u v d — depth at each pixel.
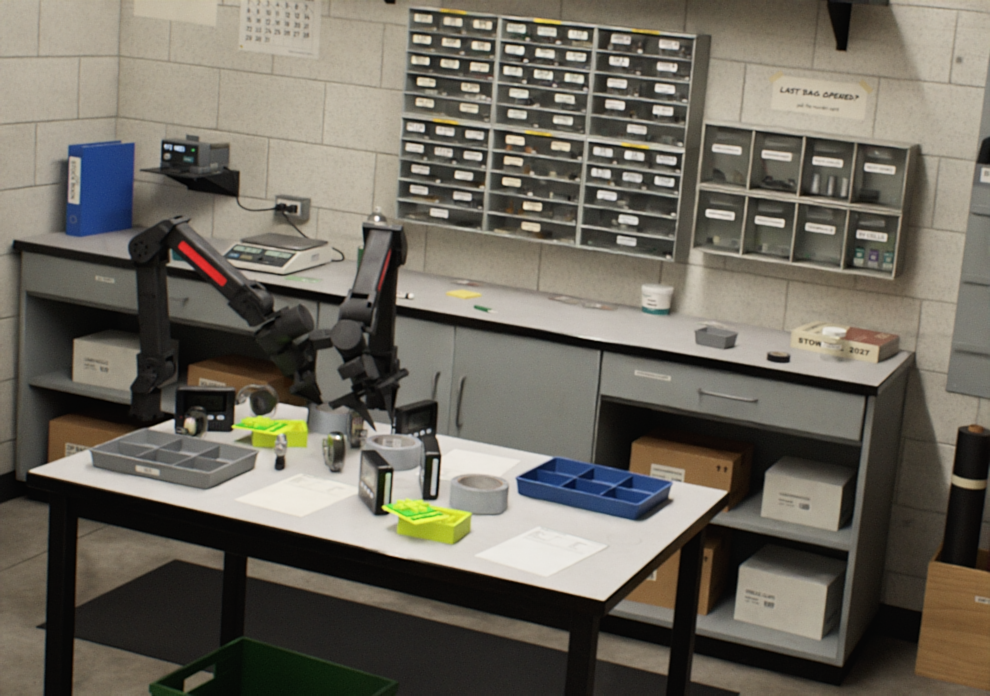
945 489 4.794
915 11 4.632
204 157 5.294
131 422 5.395
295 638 4.492
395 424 3.362
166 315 3.426
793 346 4.653
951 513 4.600
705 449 4.665
